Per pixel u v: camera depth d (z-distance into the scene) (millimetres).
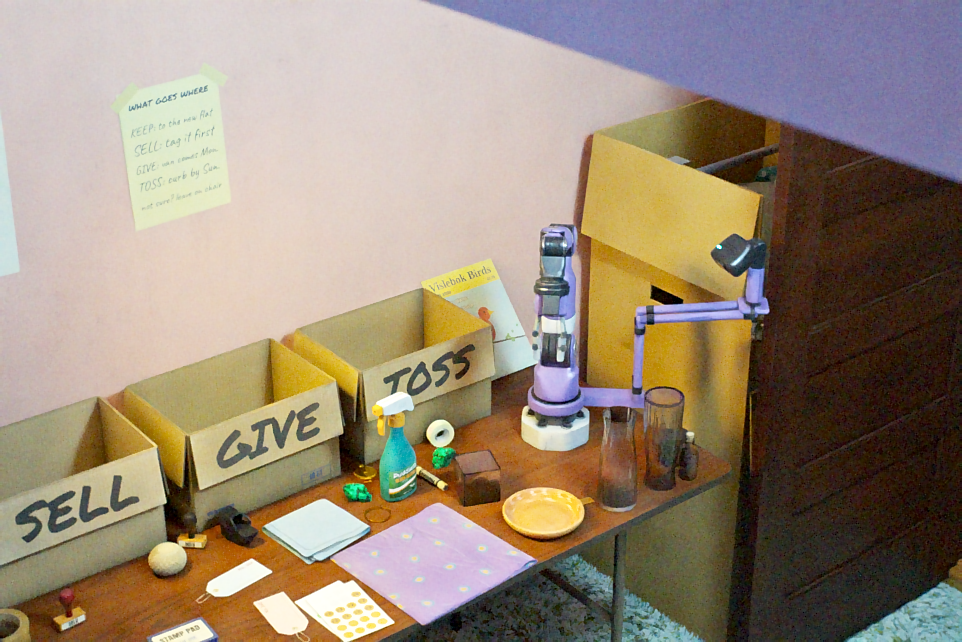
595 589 4076
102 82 2878
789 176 3063
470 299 3594
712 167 3538
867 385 3533
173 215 3072
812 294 3251
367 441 3208
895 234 3390
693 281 3465
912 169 3322
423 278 3553
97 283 3021
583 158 3743
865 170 3216
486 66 3449
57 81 2821
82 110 2872
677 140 3833
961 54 370
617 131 3689
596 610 3395
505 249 3685
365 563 2905
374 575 2870
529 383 3542
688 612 3880
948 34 371
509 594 4062
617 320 3778
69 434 3036
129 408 3074
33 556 2790
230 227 3170
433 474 3194
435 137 3429
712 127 3899
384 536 2987
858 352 3446
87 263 2991
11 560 2737
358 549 2947
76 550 2842
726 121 3924
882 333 3474
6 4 2711
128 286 3067
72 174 2905
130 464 2842
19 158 2827
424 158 3430
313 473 3144
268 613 2775
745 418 3517
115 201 2982
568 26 480
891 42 385
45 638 2718
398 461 3066
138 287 3082
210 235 3146
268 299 3296
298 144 3204
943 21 371
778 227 3125
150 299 3110
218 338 3249
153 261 3083
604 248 3740
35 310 2956
